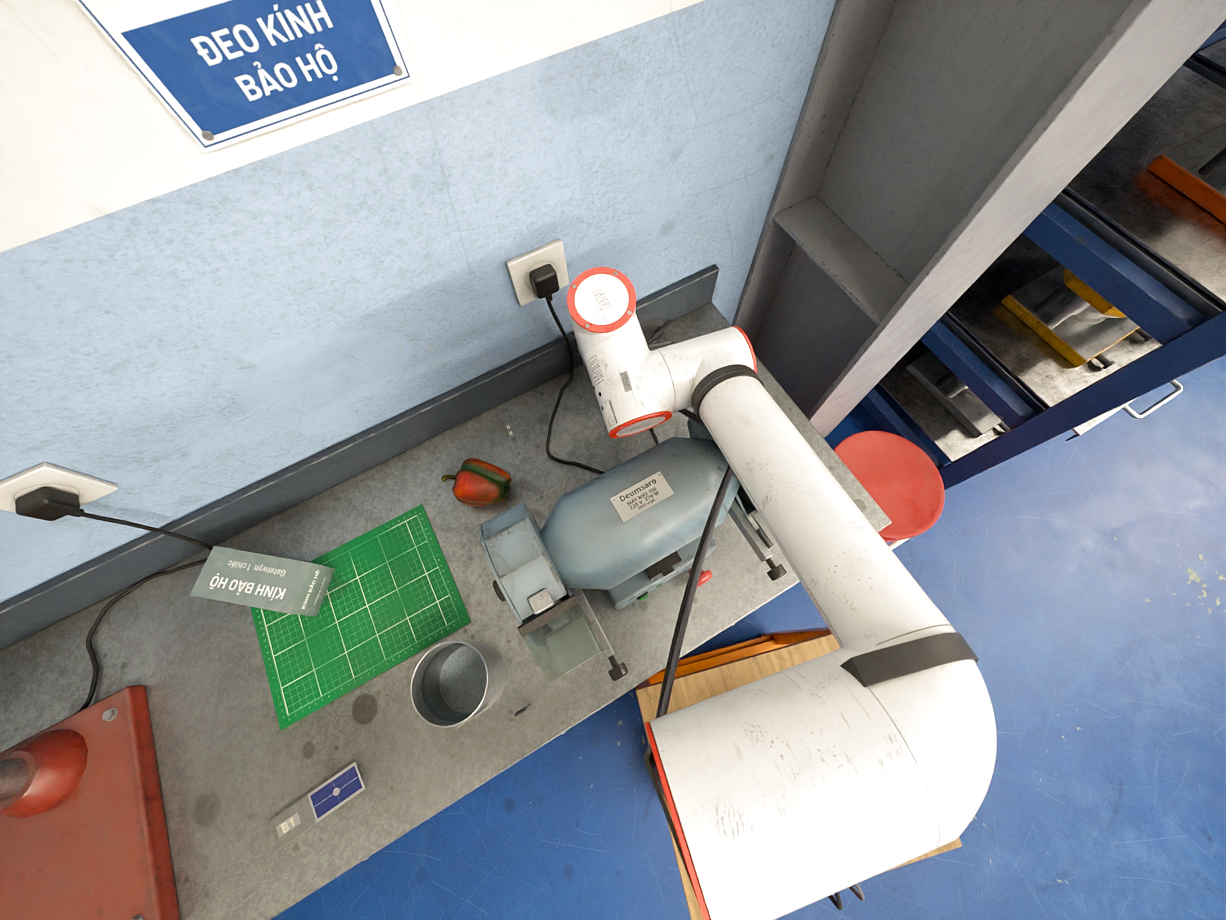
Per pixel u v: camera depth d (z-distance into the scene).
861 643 0.333
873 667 0.295
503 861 1.249
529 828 1.275
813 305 0.982
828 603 0.364
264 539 0.786
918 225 0.699
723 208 0.764
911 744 0.266
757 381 0.507
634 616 0.725
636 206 0.665
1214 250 0.822
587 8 0.435
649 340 0.633
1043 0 0.473
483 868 1.245
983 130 0.570
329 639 0.720
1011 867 1.219
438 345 0.692
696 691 0.818
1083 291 1.059
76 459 0.547
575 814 1.285
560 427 0.853
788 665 0.831
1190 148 0.879
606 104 0.520
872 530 0.381
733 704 0.307
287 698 0.690
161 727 0.681
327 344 0.593
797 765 0.266
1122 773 1.291
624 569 0.559
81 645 0.728
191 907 0.602
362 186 0.463
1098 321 1.156
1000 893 1.200
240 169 0.403
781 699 0.298
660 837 1.261
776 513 0.414
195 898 0.605
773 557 0.754
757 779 0.264
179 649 0.722
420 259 0.561
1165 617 1.441
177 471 0.638
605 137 0.553
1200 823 1.245
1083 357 1.125
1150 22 0.379
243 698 0.694
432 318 0.644
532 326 0.764
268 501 0.760
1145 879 1.204
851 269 0.774
